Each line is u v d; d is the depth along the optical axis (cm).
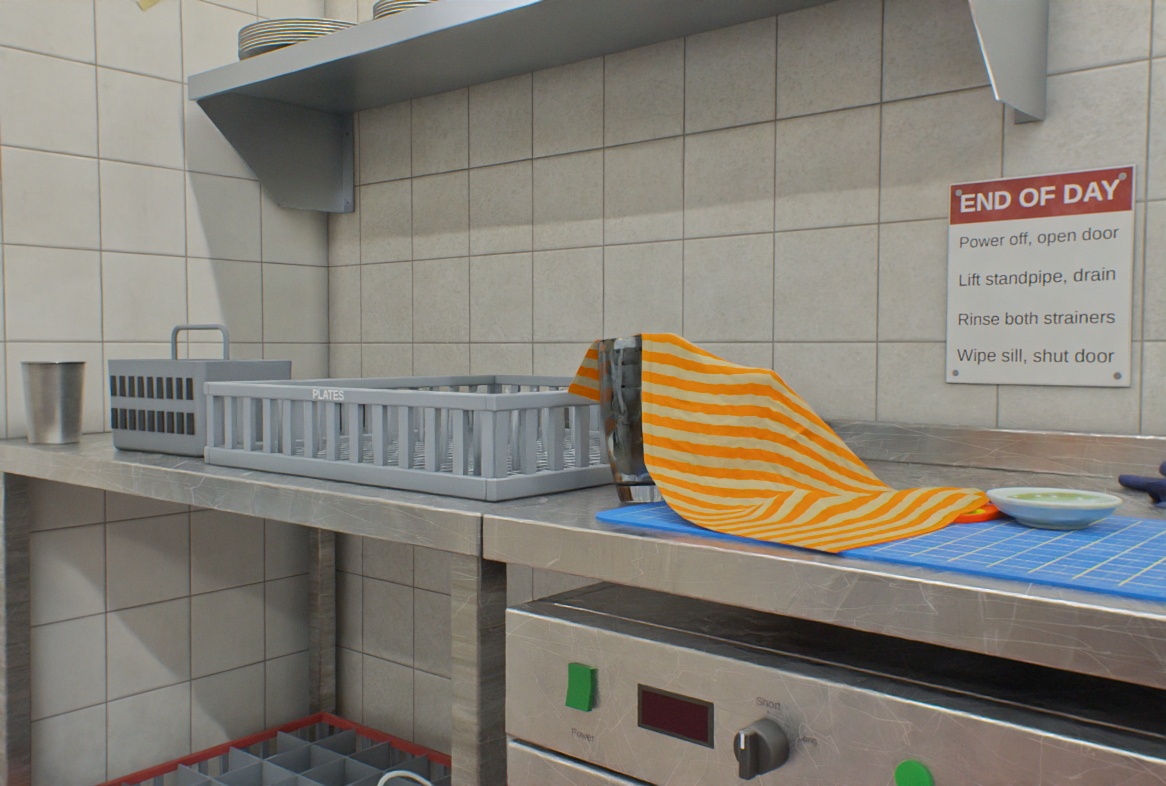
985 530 83.0
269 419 122.4
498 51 162.1
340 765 180.4
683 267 156.1
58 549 174.3
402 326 197.8
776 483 96.3
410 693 199.2
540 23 148.1
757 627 85.7
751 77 147.8
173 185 187.2
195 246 190.6
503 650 98.0
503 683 98.1
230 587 197.6
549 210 173.0
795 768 74.2
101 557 179.5
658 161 158.5
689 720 79.8
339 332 210.3
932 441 130.7
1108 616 60.0
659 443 92.1
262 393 122.8
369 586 206.3
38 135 170.4
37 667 172.5
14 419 168.7
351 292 207.4
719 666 78.0
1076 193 120.6
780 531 81.4
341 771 180.6
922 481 114.9
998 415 127.3
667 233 157.8
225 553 196.6
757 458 96.7
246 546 199.8
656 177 158.9
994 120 126.7
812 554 74.5
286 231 204.5
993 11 109.9
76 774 177.7
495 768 97.7
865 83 137.0
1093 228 119.6
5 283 167.2
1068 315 121.5
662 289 158.7
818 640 82.1
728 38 150.1
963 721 66.4
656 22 147.6
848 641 81.9
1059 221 121.8
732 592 76.0
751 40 147.7
